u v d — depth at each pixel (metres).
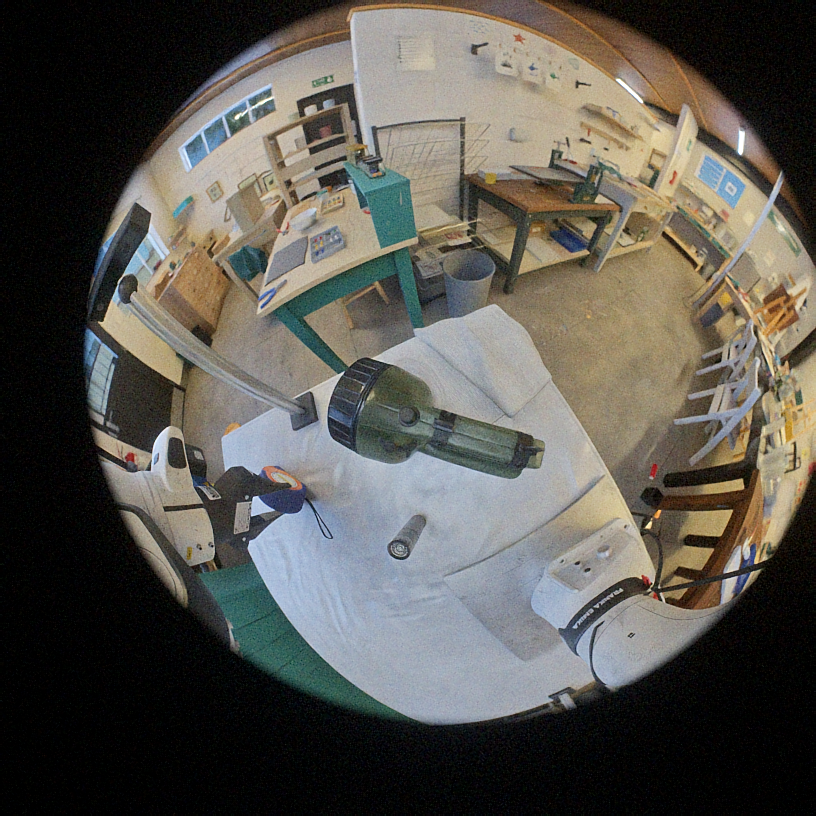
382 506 0.259
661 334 1.376
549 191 1.006
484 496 0.270
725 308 1.342
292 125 0.512
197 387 1.077
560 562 0.198
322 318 1.415
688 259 2.340
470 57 0.328
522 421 0.322
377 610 0.155
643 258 1.972
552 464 0.289
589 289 1.573
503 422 0.322
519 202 0.878
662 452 0.916
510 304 1.459
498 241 1.512
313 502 0.248
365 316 1.412
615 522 0.215
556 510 0.253
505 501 0.265
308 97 0.779
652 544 0.603
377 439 0.200
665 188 1.760
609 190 1.103
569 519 0.236
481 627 0.144
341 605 0.148
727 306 1.296
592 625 0.058
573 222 1.723
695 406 1.037
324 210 0.801
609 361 1.249
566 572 0.172
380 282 1.573
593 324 1.394
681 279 1.888
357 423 0.198
